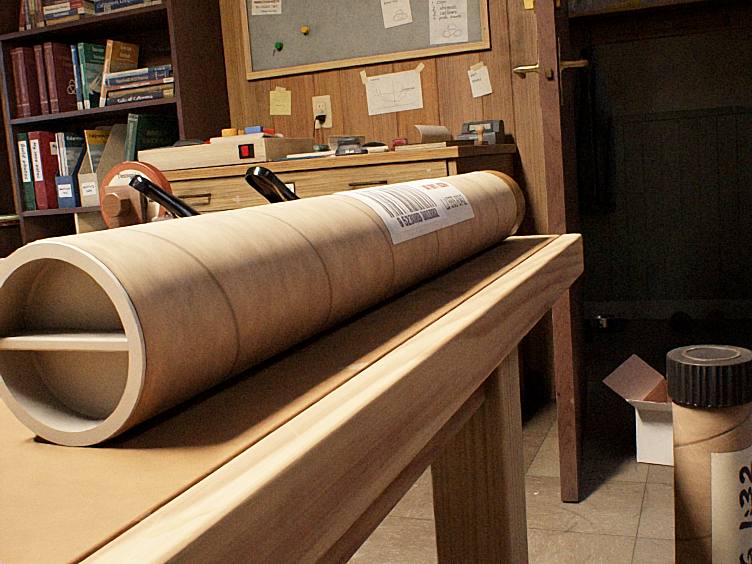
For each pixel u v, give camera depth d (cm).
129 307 21.8
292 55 293.5
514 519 66.3
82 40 320.6
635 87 376.7
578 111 371.3
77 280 24.2
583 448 229.6
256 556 19.2
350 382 28.0
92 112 292.8
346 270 34.2
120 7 285.3
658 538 173.0
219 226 28.2
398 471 28.0
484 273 51.1
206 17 293.5
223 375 27.1
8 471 21.6
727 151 365.7
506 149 255.6
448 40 271.8
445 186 52.0
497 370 63.2
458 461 65.5
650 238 384.1
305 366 30.8
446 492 66.3
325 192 222.4
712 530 57.4
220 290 25.6
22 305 24.8
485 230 56.0
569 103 231.7
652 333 360.4
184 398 25.5
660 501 190.9
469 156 220.5
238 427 24.0
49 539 17.2
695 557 58.5
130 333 21.9
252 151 234.0
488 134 249.7
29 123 310.1
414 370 29.8
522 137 269.0
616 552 168.7
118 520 17.9
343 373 29.3
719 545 57.5
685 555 59.3
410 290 46.8
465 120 275.2
